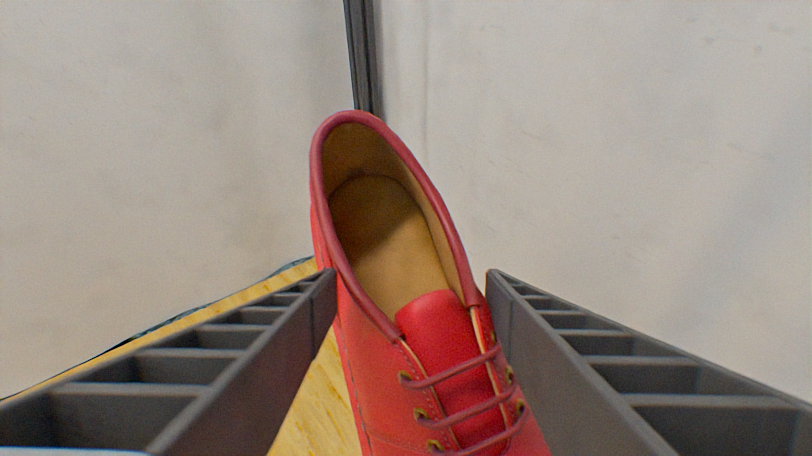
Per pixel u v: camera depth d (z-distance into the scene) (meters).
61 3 0.376
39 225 0.458
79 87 0.417
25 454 0.051
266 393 0.089
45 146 0.426
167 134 0.483
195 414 0.060
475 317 0.142
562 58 0.342
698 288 0.322
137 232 0.529
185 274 0.599
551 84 0.361
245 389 0.077
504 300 0.132
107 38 0.406
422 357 0.140
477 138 0.465
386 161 0.233
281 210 0.648
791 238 0.266
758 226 0.275
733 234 0.286
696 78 0.268
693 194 0.297
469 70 0.440
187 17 0.438
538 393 0.099
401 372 0.140
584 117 0.341
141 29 0.417
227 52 0.484
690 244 0.309
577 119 0.349
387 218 0.237
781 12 0.223
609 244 0.373
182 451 0.056
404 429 0.149
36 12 0.371
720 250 0.296
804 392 0.288
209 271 0.615
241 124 0.537
